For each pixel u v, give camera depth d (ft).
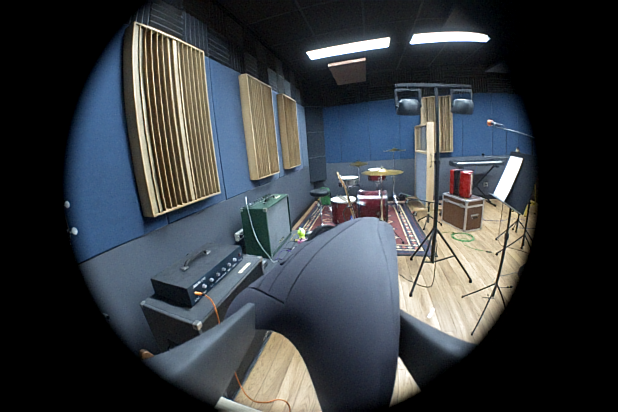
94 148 2.852
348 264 0.272
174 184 4.202
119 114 3.248
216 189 5.403
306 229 10.959
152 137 3.617
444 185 13.502
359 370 0.180
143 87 3.462
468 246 7.516
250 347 3.963
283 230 6.773
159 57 3.748
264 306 0.290
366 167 14.868
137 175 3.527
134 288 3.375
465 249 7.349
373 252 0.275
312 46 9.240
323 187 15.181
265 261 5.489
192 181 4.561
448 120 12.637
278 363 3.927
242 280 3.733
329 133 15.195
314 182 16.254
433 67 12.374
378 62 11.659
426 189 10.794
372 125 14.213
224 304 3.206
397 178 14.372
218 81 5.858
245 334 0.232
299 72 12.619
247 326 0.241
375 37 8.595
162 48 3.688
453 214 9.370
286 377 3.604
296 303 0.266
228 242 6.157
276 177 9.599
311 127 14.734
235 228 6.516
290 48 9.272
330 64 10.636
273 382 3.506
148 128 3.603
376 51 10.103
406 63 11.871
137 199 3.590
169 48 3.947
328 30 7.886
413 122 13.384
